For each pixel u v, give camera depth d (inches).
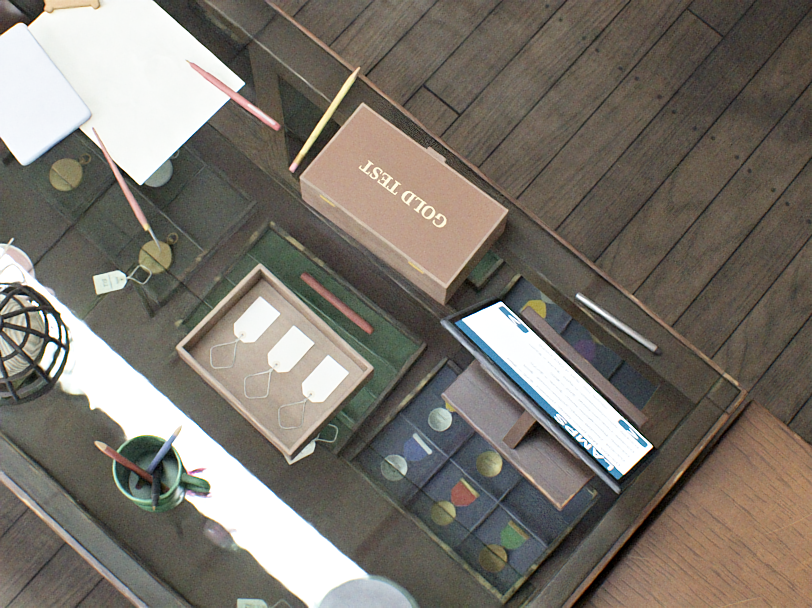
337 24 121.39
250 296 75.80
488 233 73.94
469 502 93.34
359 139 75.17
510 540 92.71
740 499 75.66
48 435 94.56
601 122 119.38
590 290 76.60
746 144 119.02
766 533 75.19
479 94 119.90
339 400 73.03
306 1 121.91
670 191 117.89
